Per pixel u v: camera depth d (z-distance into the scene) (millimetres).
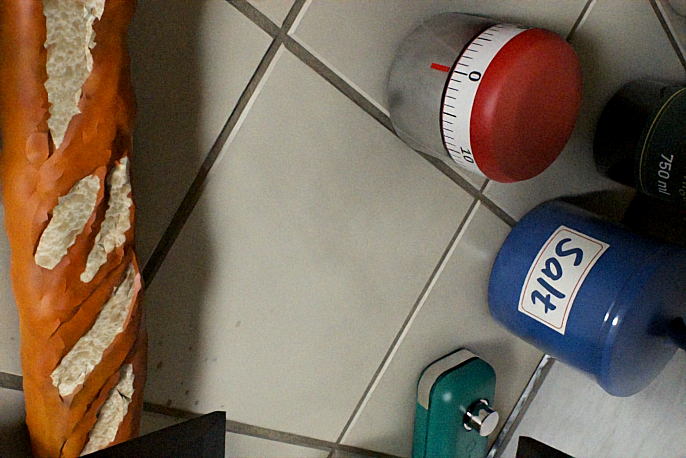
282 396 331
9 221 209
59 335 220
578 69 281
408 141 309
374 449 394
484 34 272
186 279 273
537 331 383
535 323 381
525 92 262
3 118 198
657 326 351
